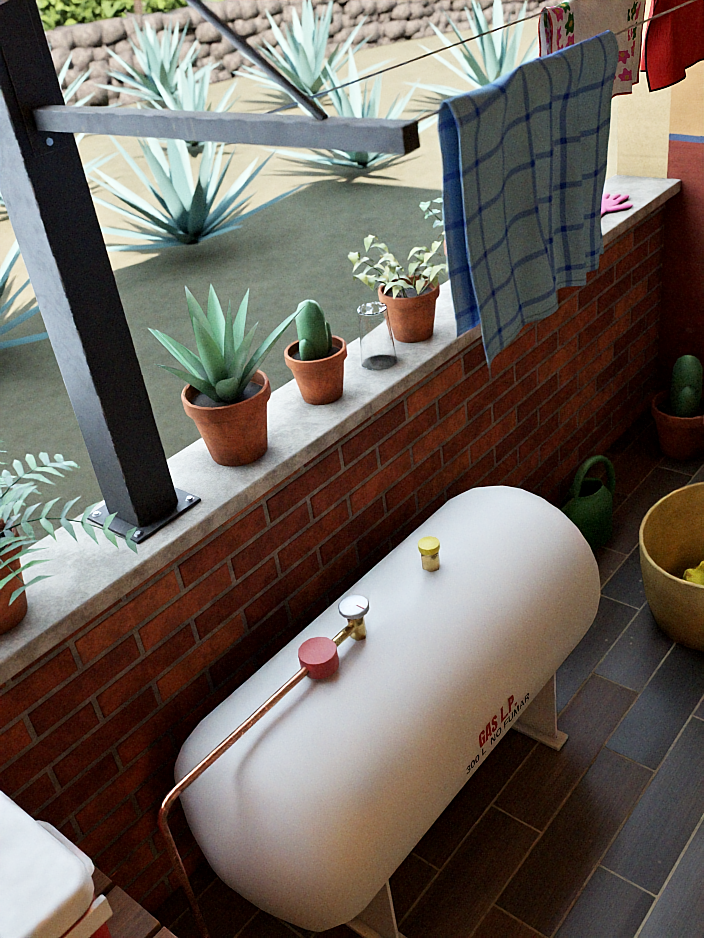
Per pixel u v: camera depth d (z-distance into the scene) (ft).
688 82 9.470
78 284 4.892
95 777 5.796
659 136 9.940
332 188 21.844
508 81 3.652
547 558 6.453
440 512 6.965
